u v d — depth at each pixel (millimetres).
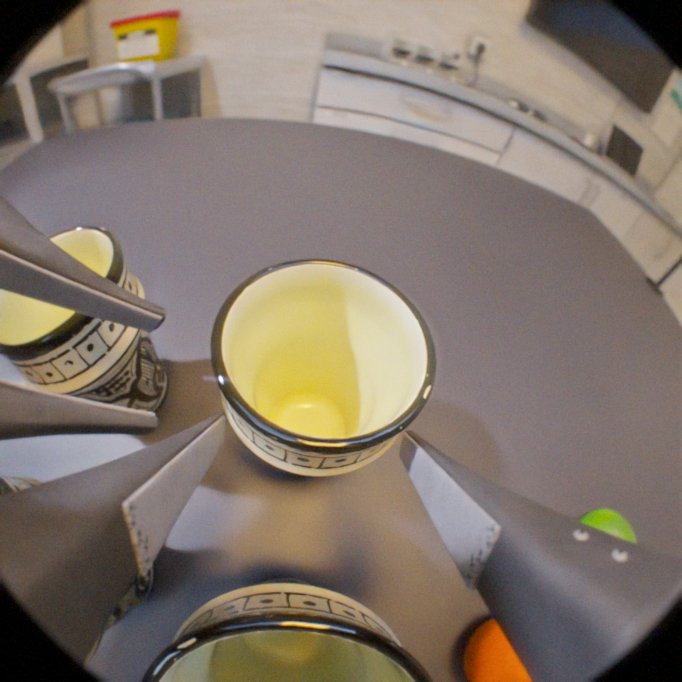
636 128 926
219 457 168
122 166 368
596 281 437
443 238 373
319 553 146
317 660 94
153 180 347
